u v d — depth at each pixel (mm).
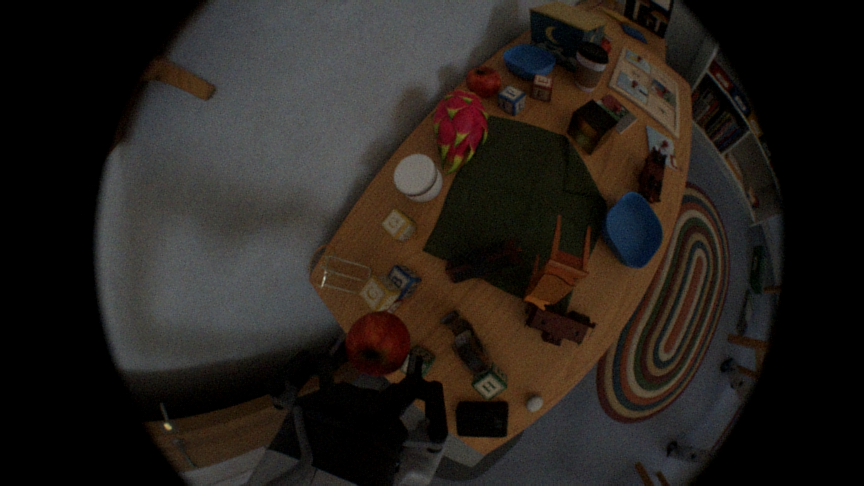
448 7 224
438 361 323
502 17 306
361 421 103
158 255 111
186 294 182
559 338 244
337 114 276
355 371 769
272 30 99
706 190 484
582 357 258
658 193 202
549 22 220
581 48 205
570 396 649
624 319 244
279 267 372
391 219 332
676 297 538
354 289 384
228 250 244
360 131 335
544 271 186
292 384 119
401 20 207
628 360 586
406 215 345
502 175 329
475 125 285
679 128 207
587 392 627
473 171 344
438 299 336
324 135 285
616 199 269
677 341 496
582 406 620
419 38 258
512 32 370
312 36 147
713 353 345
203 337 238
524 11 314
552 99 317
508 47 358
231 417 207
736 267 332
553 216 299
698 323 450
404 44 252
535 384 273
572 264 185
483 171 339
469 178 344
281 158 249
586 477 485
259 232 288
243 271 292
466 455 460
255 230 278
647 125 243
